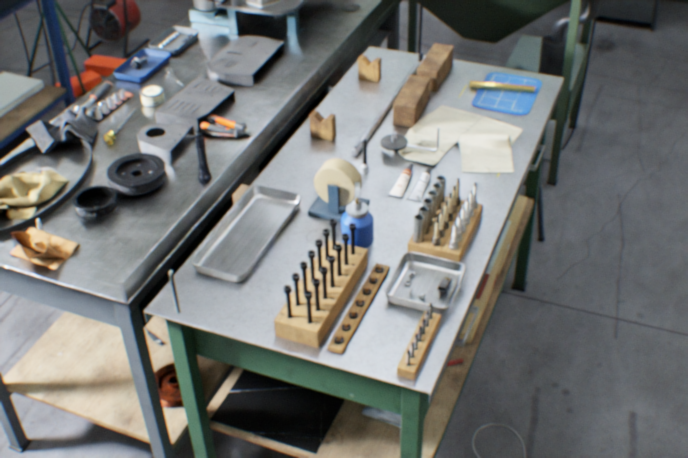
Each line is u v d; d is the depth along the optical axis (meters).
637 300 3.100
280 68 2.771
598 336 2.960
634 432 2.618
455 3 3.489
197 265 1.955
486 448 2.594
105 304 2.046
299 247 2.045
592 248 3.348
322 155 2.366
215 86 2.600
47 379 2.518
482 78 2.701
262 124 2.490
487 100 2.581
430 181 2.251
